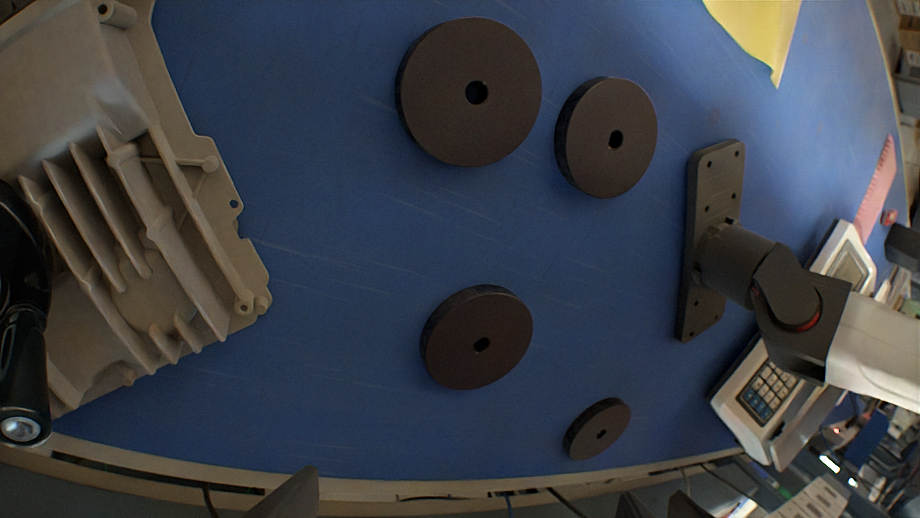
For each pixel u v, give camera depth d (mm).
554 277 300
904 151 3037
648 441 495
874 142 482
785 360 259
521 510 475
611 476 502
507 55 204
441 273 261
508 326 284
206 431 240
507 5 205
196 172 173
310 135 197
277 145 192
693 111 289
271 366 241
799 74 329
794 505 476
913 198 3909
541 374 341
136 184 146
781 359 263
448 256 258
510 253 275
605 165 259
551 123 247
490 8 202
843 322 215
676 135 292
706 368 475
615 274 326
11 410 85
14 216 104
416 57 188
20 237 109
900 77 2211
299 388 255
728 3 258
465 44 194
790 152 371
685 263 347
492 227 262
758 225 394
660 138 286
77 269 141
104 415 204
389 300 255
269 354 237
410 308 263
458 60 196
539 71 215
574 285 312
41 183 127
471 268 268
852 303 215
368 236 232
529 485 423
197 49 157
